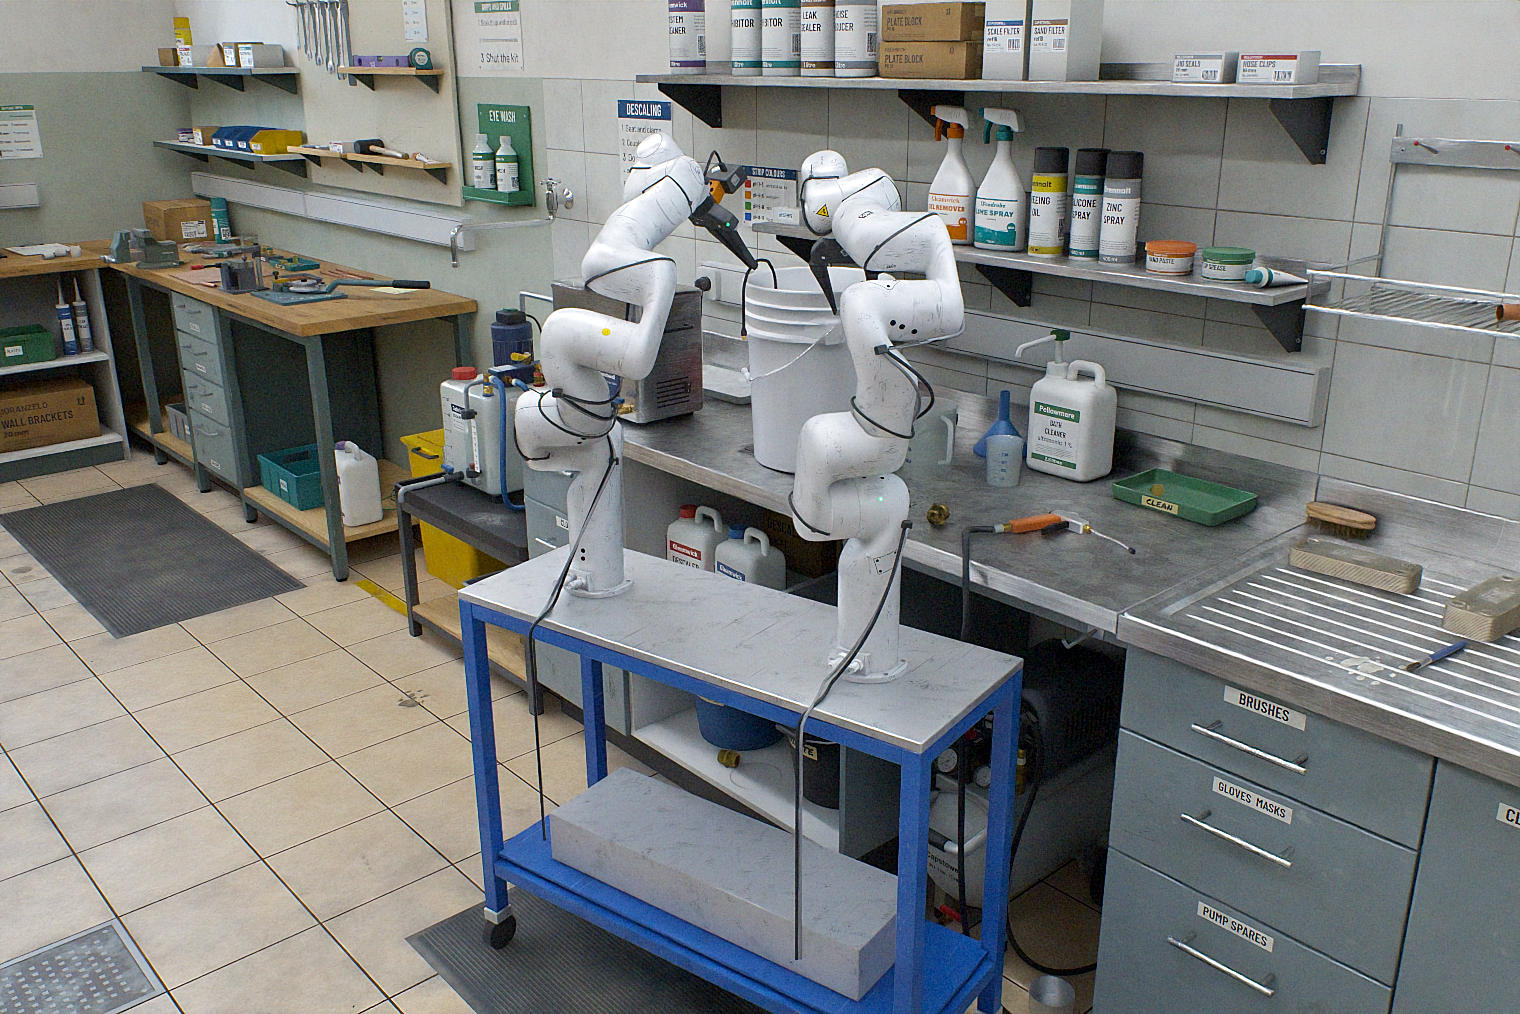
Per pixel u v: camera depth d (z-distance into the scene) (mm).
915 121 2810
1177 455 2493
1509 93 1954
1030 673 2518
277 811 3031
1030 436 2568
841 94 2953
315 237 5273
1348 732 1723
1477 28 1967
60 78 5608
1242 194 2296
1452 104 2011
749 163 3234
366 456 4419
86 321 5484
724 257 3386
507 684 3634
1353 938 1786
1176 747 1935
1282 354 2307
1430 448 2152
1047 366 2541
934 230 1828
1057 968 2501
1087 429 2469
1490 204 2002
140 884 2767
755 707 1965
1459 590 2026
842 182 2063
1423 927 1705
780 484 2513
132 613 4095
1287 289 2131
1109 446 2526
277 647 3866
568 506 2265
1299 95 1985
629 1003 2411
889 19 2588
